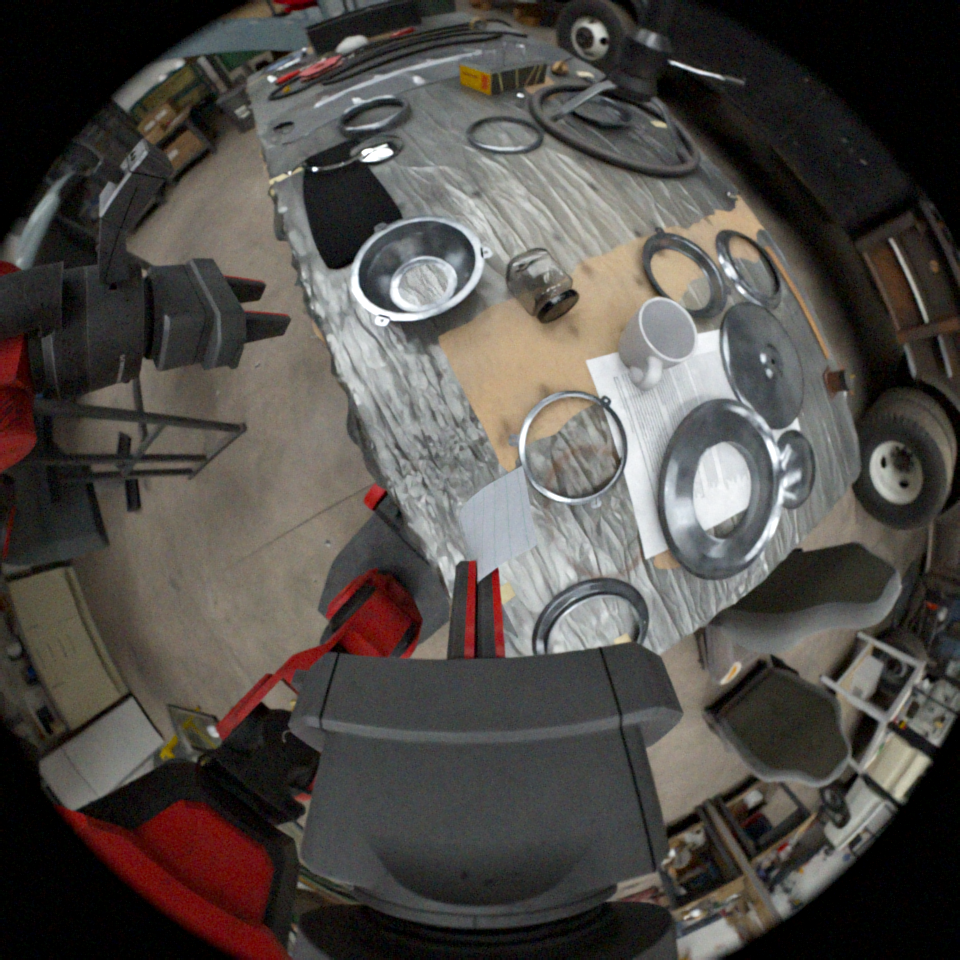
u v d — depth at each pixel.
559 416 0.415
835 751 0.390
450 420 0.418
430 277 0.405
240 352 0.185
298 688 0.082
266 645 1.299
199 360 0.173
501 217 0.396
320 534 1.252
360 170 0.382
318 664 0.080
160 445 1.251
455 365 0.414
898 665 0.804
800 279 1.098
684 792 1.332
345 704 0.066
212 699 1.352
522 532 0.130
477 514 0.172
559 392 0.400
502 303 0.407
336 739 0.058
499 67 0.286
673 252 0.392
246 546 1.267
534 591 0.429
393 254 0.384
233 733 0.264
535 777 0.050
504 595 0.430
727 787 1.335
